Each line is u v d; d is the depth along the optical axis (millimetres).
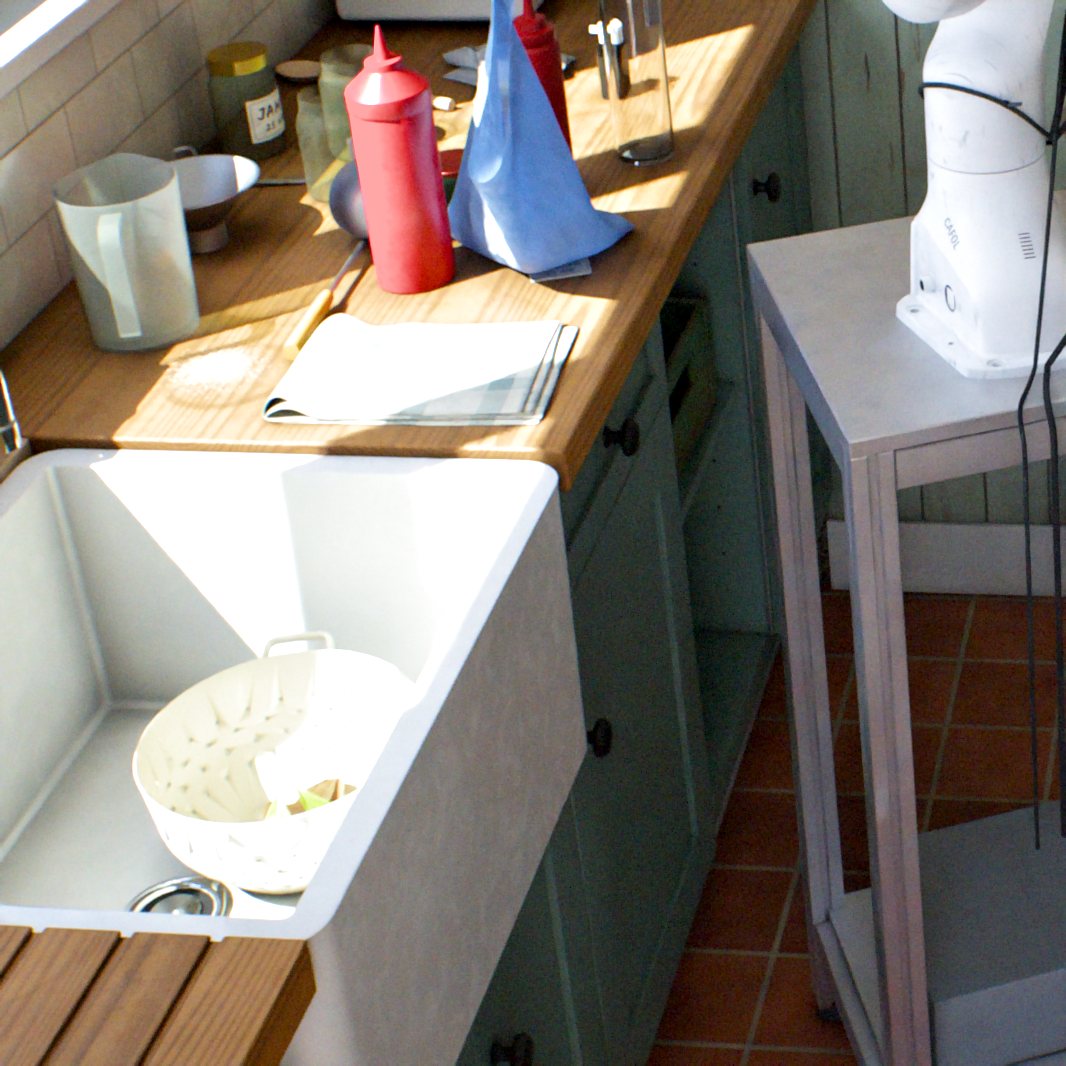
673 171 2542
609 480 2315
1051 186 2113
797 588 2504
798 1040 2746
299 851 1869
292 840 1826
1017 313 2108
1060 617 2133
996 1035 2461
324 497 2052
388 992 1656
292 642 2123
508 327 2226
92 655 2146
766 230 3033
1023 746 3207
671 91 2739
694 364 2827
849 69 3183
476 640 1819
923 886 2571
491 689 1859
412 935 1701
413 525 2055
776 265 2318
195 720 2006
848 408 2069
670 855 2614
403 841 1676
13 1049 1439
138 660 2150
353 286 2327
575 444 2071
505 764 1900
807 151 3243
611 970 2359
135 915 1556
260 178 2562
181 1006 1472
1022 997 2450
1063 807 2227
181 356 2211
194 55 2614
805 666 2556
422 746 1708
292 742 2055
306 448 2066
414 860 1699
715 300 2936
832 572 3536
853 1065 2709
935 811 3095
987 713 3273
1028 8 2104
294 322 2264
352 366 2163
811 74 3192
